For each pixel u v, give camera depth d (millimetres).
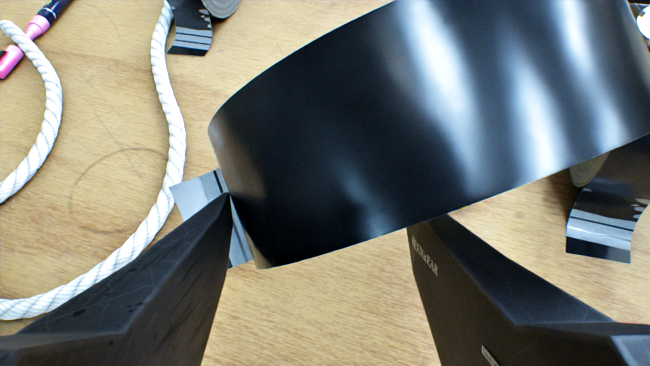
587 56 84
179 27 444
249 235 113
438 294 103
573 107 81
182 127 367
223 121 105
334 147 86
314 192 89
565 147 80
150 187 344
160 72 405
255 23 460
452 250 94
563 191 321
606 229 297
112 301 78
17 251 318
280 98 90
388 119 82
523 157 79
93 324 73
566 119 80
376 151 83
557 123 80
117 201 338
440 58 80
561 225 306
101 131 382
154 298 80
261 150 96
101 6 494
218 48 439
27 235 325
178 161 343
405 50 81
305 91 87
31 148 359
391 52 81
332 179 87
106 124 387
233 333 275
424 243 109
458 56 80
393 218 83
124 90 411
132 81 418
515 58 80
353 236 86
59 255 314
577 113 81
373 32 82
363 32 82
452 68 80
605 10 89
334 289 288
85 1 502
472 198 79
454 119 80
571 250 294
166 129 379
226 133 105
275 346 269
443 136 80
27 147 376
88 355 63
